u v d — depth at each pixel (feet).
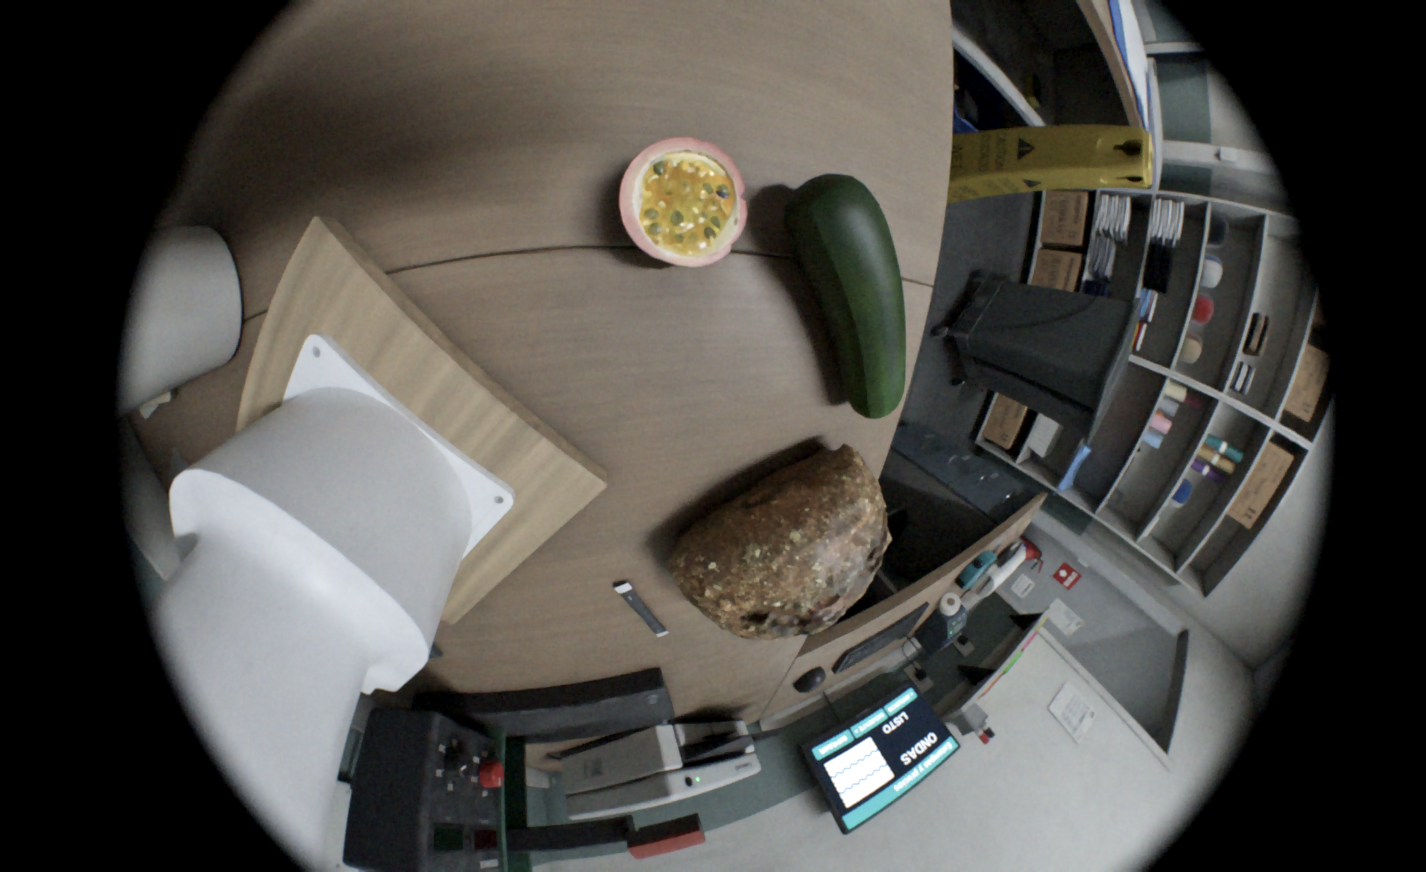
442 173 0.252
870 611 1.827
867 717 2.212
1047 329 2.942
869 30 0.297
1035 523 5.305
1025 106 1.480
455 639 0.619
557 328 0.414
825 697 2.587
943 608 2.412
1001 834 0.929
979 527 2.902
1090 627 3.909
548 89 0.250
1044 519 5.091
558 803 1.501
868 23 0.289
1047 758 1.389
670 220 0.329
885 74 0.352
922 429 4.801
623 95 0.288
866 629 1.822
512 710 0.758
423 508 0.292
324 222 0.178
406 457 0.292
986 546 2.285
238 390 0.187
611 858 1.159
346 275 0.220
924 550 3.700
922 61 0.344
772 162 0.397
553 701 0.829
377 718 0.406
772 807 1.669
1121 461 3.709
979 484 3.332
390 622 0.207
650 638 0.893
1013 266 4.681
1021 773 1.383
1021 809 1.056
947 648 2.980
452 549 0.342
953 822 1.218
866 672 2.829
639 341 0.468
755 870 1.156
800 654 1.580
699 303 0.473
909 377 0.732
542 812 1.343
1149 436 2.885
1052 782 1.137
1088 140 0.843
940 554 3.439
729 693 1.521
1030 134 1.187
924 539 3.702
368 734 0.352
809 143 0.396
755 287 0.491
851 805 1.488
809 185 0.335
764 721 2.410
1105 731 1.276
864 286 0.398
